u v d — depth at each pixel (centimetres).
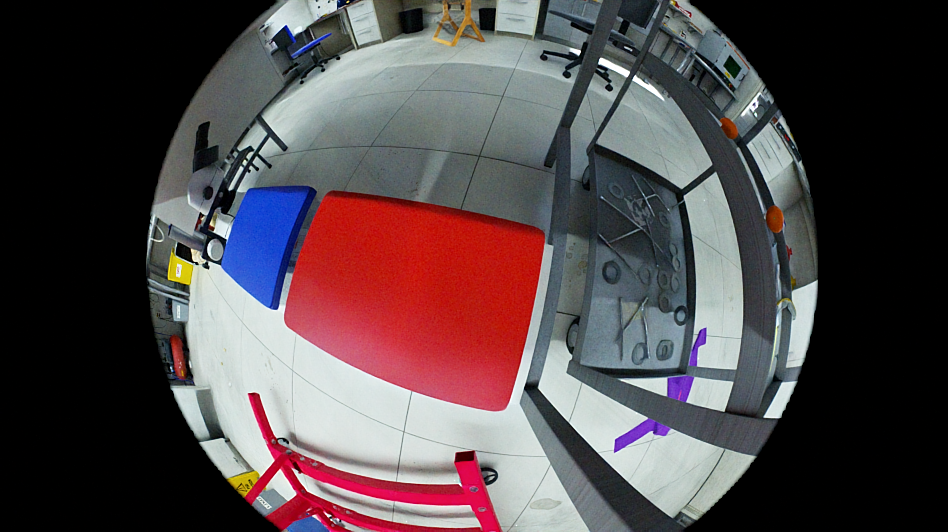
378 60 95.9
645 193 48.5
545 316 33.4
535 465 40.1
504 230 21.4
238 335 43.8
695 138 87.8
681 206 47.0
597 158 50.6
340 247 20.6
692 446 33.2
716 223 64.4
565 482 8.8
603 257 42.8
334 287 19.4
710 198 69.0
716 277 56.2
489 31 117.5
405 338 18.5
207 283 47.1
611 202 46.7
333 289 19.4
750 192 5.7
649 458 36.4
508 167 63.4
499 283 20.0
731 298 53.5
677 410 9.7
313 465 25.6
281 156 68.3
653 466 34.4
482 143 66.1
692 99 10.0
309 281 19.4
